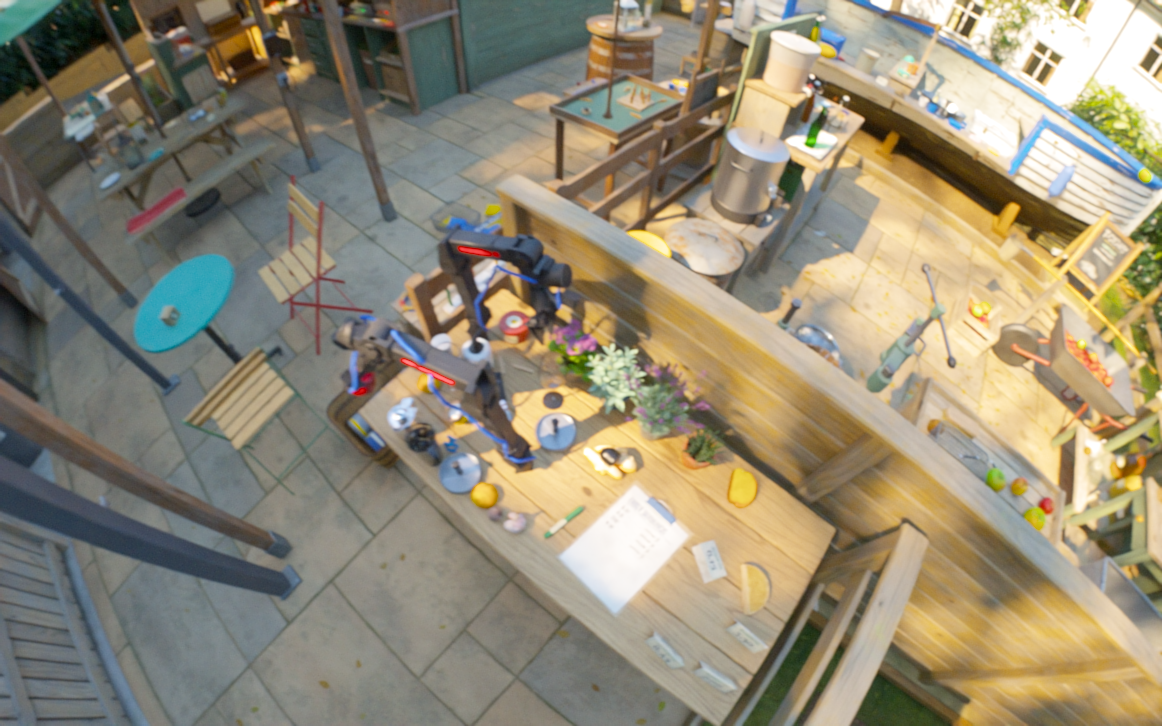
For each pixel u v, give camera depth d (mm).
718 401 1427
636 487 1273
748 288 2797
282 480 2007
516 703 1606
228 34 3946
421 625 1738
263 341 2417
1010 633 1062
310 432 2144
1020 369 2662
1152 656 606
